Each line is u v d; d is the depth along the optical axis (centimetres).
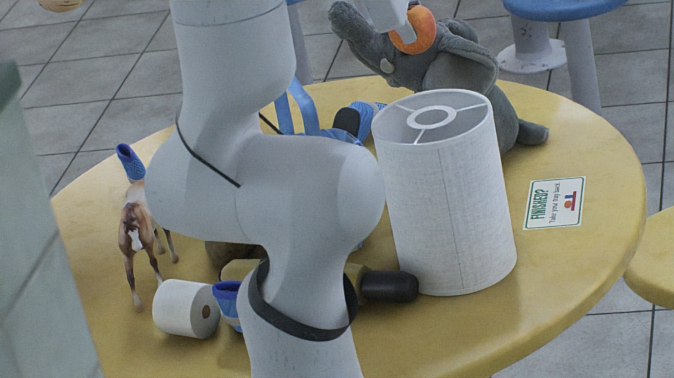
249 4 166.0
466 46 235.3
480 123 210.5
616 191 233.1
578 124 252.0
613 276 217.6
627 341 335.1
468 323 212.1
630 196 231.2
